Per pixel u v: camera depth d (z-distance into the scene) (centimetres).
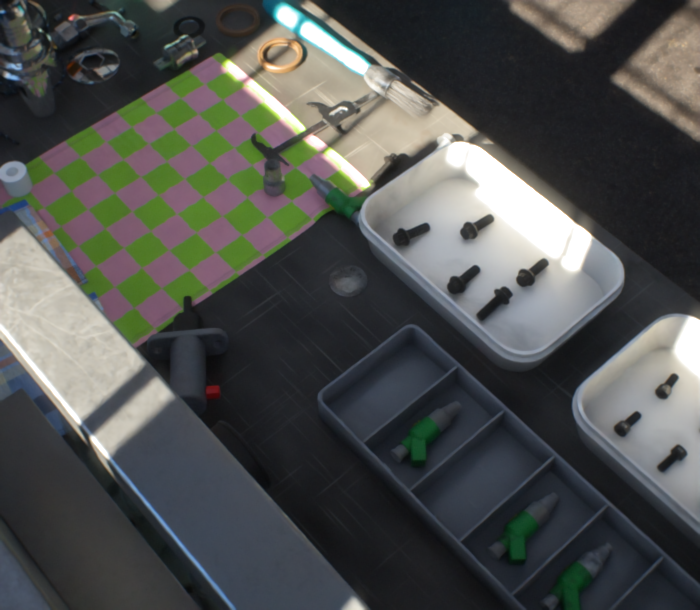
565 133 230.0
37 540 58.0
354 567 83.0
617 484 87.0
